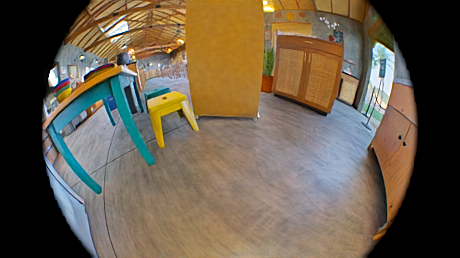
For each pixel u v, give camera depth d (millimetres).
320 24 1436
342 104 1776
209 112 890
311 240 168
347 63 1476
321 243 134
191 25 492
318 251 108
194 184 440
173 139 710
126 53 1103
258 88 735
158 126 576
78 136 584
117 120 1009
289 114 1048
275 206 342
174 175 470
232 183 452
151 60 9876
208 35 542
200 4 386
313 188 373
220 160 568
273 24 2566
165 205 330
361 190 225
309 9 1306
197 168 519
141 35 4578
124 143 633
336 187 331
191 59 648
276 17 2326
